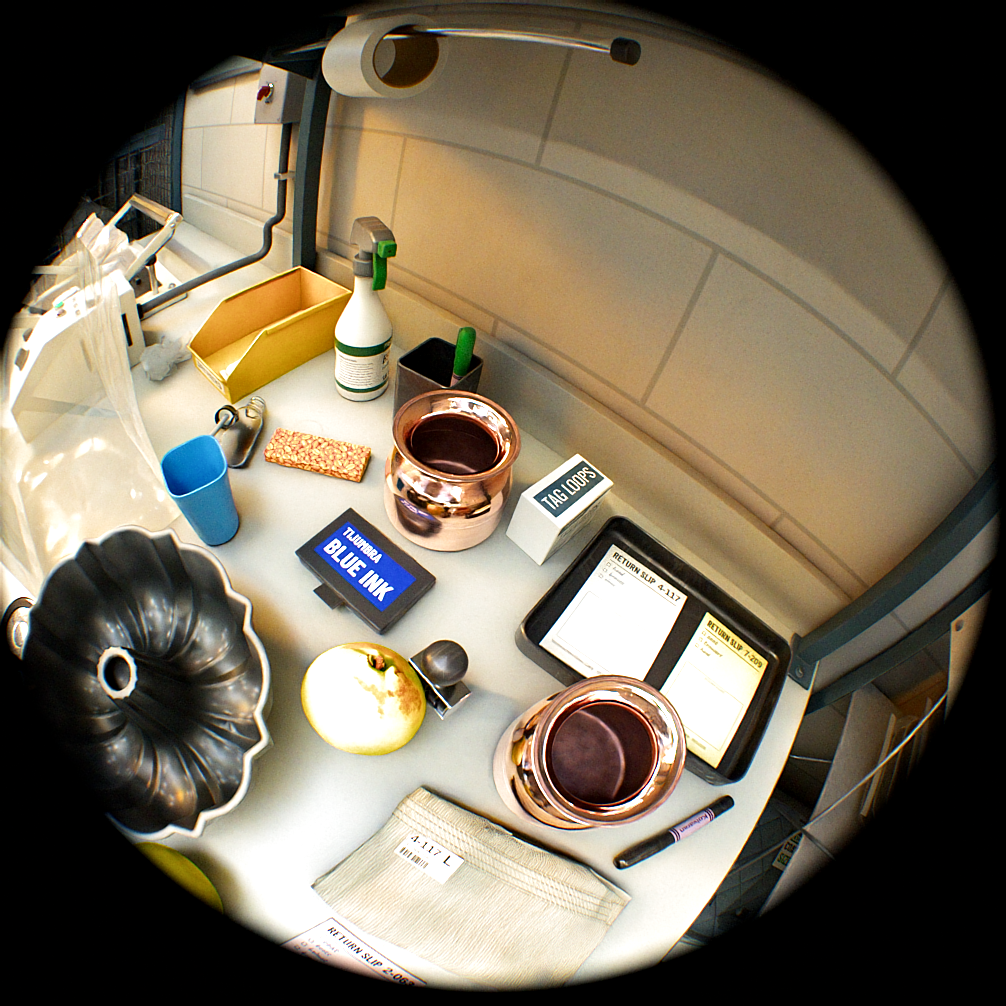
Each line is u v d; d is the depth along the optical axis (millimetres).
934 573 279
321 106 444
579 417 535
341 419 555
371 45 225
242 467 481
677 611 468
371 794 306
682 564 483
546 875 258
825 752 554
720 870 281
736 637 458
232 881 212
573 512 442
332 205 608
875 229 225
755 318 359
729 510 466
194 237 865
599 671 411
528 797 272
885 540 360
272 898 214
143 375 539
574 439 558
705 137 279
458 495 417
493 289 533
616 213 385
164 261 772
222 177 749
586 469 480
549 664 391
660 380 465
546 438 586
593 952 221
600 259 427
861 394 318
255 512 450
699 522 502
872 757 346
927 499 302
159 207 592
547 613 444
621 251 407
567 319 495
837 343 313
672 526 531
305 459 488
